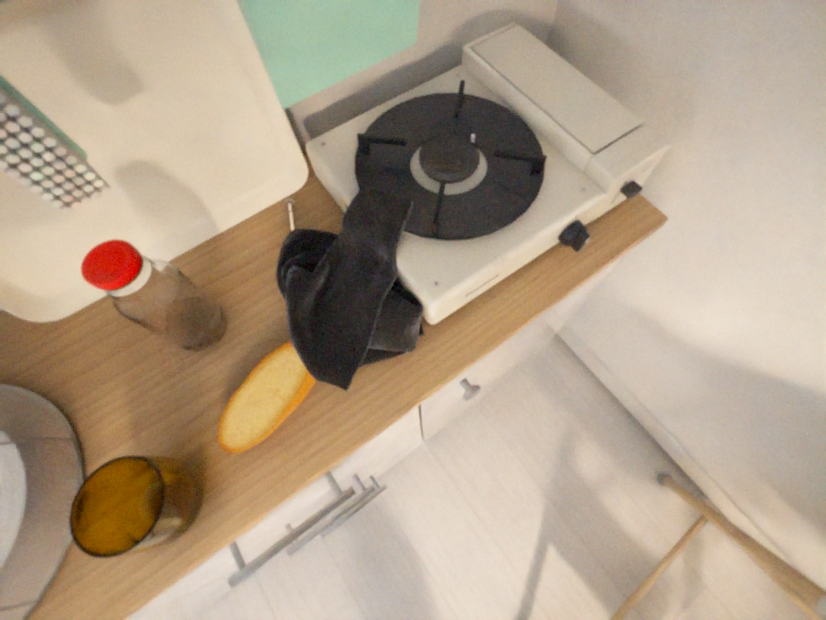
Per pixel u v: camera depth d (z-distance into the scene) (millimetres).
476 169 475
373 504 1122
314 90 341
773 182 557
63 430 424
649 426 1158
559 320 765
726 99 548
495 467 1154
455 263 425
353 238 462
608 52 649
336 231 530
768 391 758
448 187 465
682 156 643
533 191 451
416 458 1168
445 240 425
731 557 1056
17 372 462
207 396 446
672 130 633
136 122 411
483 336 468
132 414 440
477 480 1142
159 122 423
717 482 1050
